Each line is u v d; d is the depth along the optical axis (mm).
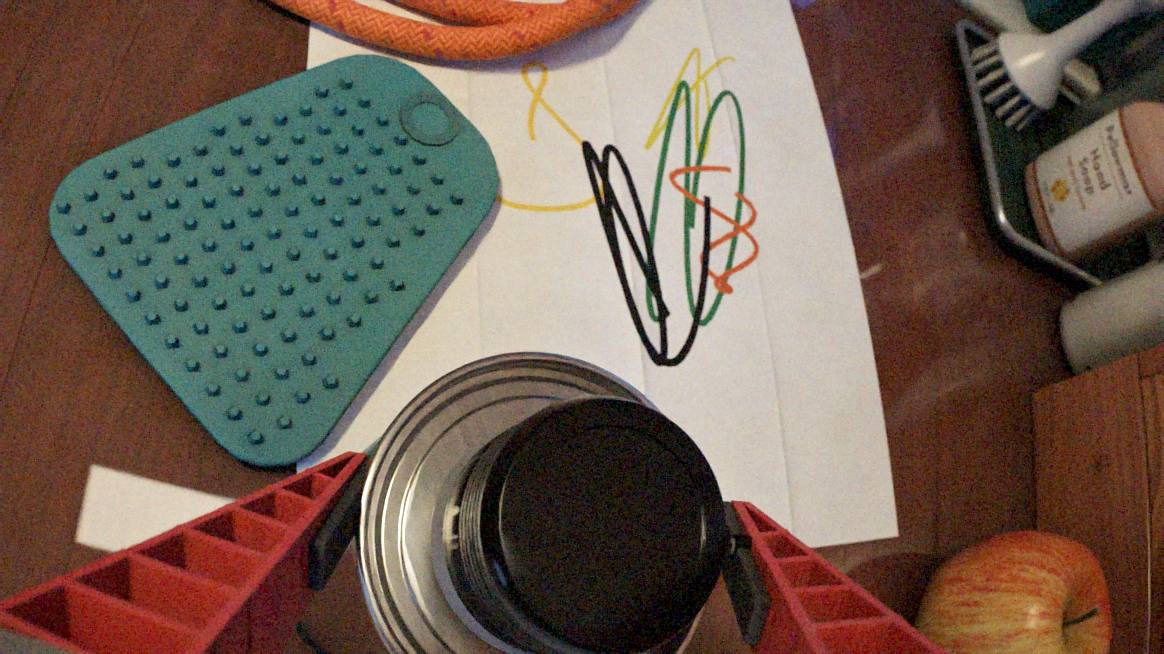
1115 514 276
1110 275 397
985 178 362
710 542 113
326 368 223
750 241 298
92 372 207
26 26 227
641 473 113
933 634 254
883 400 301
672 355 271
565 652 104
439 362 242
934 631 253
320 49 260
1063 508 304
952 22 414
